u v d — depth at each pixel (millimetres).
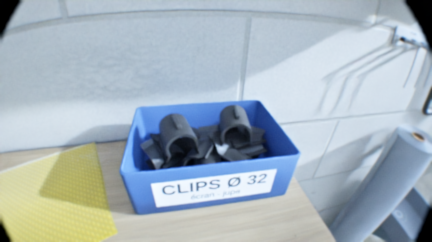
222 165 209
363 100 438
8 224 203
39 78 270
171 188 216
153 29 272
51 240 200
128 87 311
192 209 247
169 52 294
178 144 278
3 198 234
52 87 283
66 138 337
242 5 277
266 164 221
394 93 449
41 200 242
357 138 515
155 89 323
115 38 267
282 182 246
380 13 320
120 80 302
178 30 280
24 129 308
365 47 357
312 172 556
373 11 316
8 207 224
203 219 237
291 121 426
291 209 249
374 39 350
